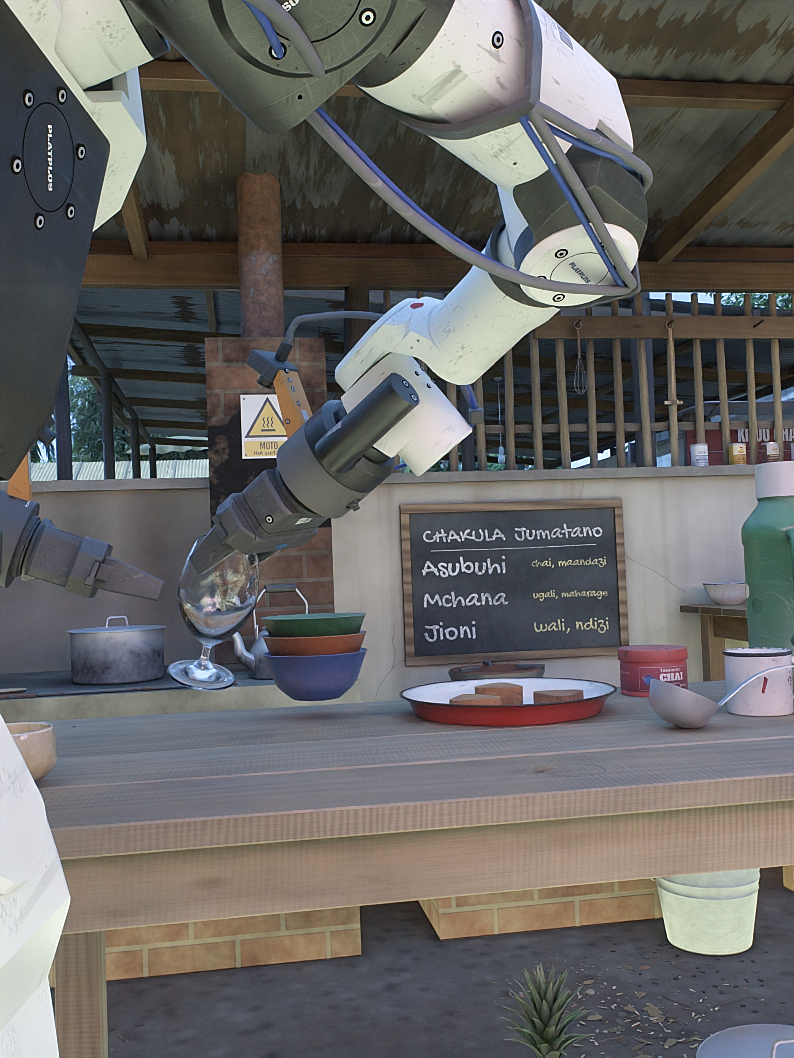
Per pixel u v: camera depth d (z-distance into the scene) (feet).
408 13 1.582
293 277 11.229
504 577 11.268
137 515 10.680
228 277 11.113
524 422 35.355
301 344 9.850
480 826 3.099
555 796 2.914
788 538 4.790
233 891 2.973
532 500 11.388
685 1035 6.812
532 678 4.965
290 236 11.729
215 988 7.888
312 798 2.941
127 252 11.490
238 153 9.835
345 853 3.030
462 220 11.585
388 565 11.091
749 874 8.142
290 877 3.001
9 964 1.551
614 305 11.953
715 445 21.065
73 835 2.698
